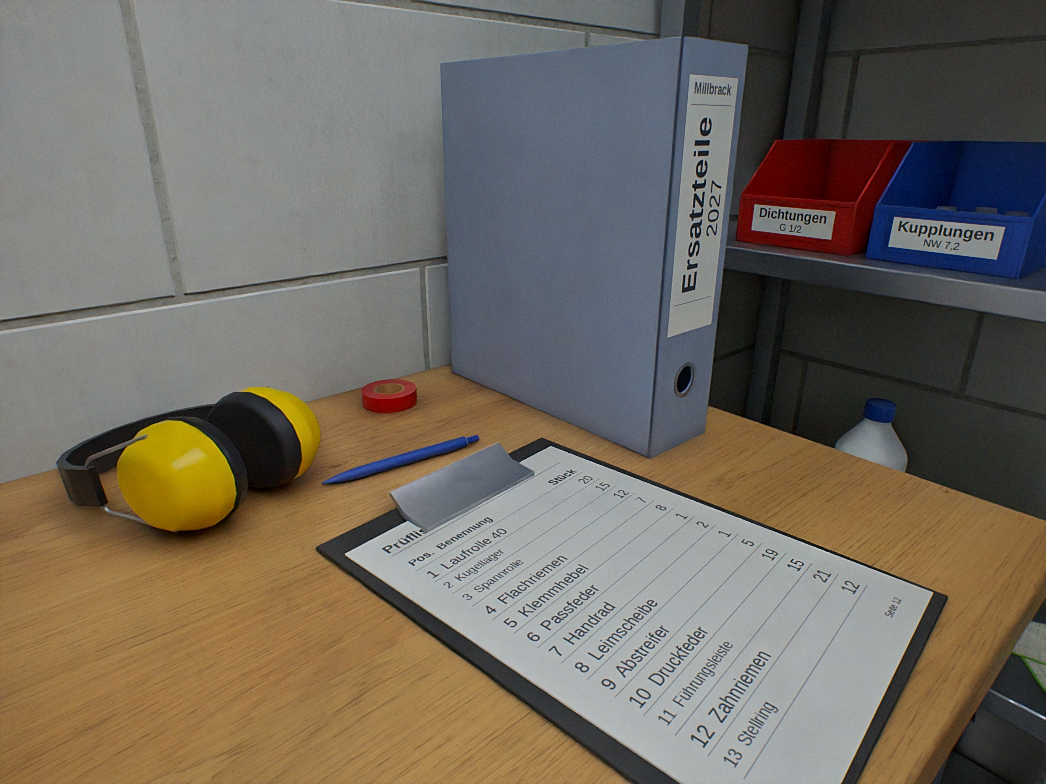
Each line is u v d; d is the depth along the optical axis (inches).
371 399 25.64
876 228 29.70
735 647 13.94
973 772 44.73
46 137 19.26
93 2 19.12
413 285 28.93
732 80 19.49
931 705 12.76
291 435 18.85
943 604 15.32
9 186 19.01
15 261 19.57
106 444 21.30
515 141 23.36
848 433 35.43
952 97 37.72
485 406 26.35
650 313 20.70
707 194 20.23
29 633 14.52
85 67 19.40
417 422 24.91
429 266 29.26
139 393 22.82
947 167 33.66
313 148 24.42
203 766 11.51
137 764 11.54
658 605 15.16
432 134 27.49
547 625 14.55
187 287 22.88
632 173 19.94
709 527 18.12
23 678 13.33
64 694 12.96
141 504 17.27
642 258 20.42
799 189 37.75
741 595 15.49
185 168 21.84
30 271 19.87
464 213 26.52
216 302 23.67
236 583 16.12
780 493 20.13
